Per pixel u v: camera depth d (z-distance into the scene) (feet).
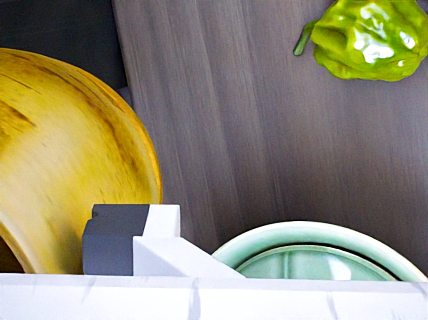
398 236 1.338
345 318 0.357
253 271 1.204
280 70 1.348
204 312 0.359
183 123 1.429
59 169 0.588
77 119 0.707
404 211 1.326
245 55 1.364
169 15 1.396
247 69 1.368
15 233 0.469
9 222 0.470
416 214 1.320
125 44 1.436
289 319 0.356
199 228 1.461
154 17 1.406
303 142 1.361
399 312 0.363
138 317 0.355
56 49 1.319
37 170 0.551
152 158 0.877
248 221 1.425
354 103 1.317
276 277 1.181
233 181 1.419
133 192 0.762
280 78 1.351
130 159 0.794
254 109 1.378
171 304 0.365
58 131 0.642
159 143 1.453
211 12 1.369
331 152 1.347
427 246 1.325
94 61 1.401
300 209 1.387
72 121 0.691
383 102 1.301
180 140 1.438
